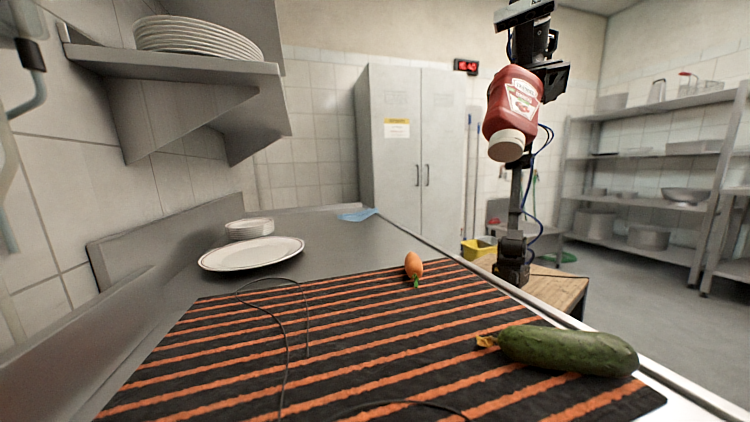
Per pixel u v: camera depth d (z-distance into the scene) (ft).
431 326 1.203
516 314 1.271
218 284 1.774
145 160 1.818
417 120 5.738
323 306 1.415
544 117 8.923
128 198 1.599
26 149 1.029
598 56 9.232
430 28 6.918
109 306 1.017
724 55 6.695
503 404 0.801
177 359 1.051
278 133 4.014
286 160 6.333
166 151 2.122
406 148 5.782
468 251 7.538
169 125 1.640
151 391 0.900
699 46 7.088
